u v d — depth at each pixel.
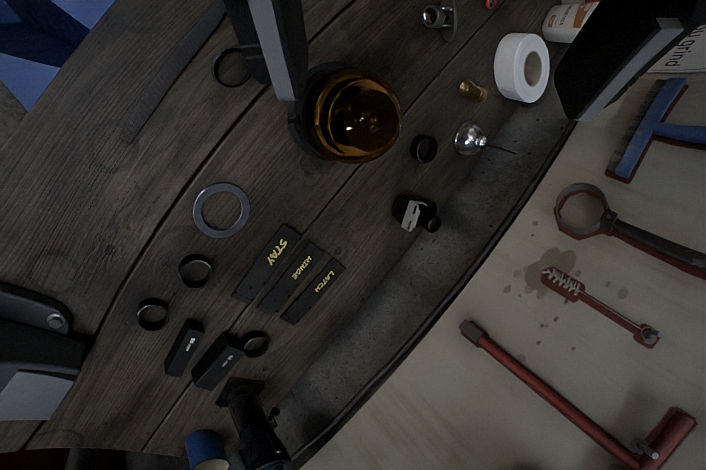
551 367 0.421
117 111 0.330
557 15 0.608
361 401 0.604
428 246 0.691
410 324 0.628
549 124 0.640
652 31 0.055
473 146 0.636
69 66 0.280
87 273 0.383
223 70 0.380
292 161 0.491
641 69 0.068
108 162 0.348
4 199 0.295
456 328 0.547
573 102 0.086
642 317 0.368
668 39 0.056
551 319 0.455
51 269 0.351
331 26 0.425
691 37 0.492
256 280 0.540
